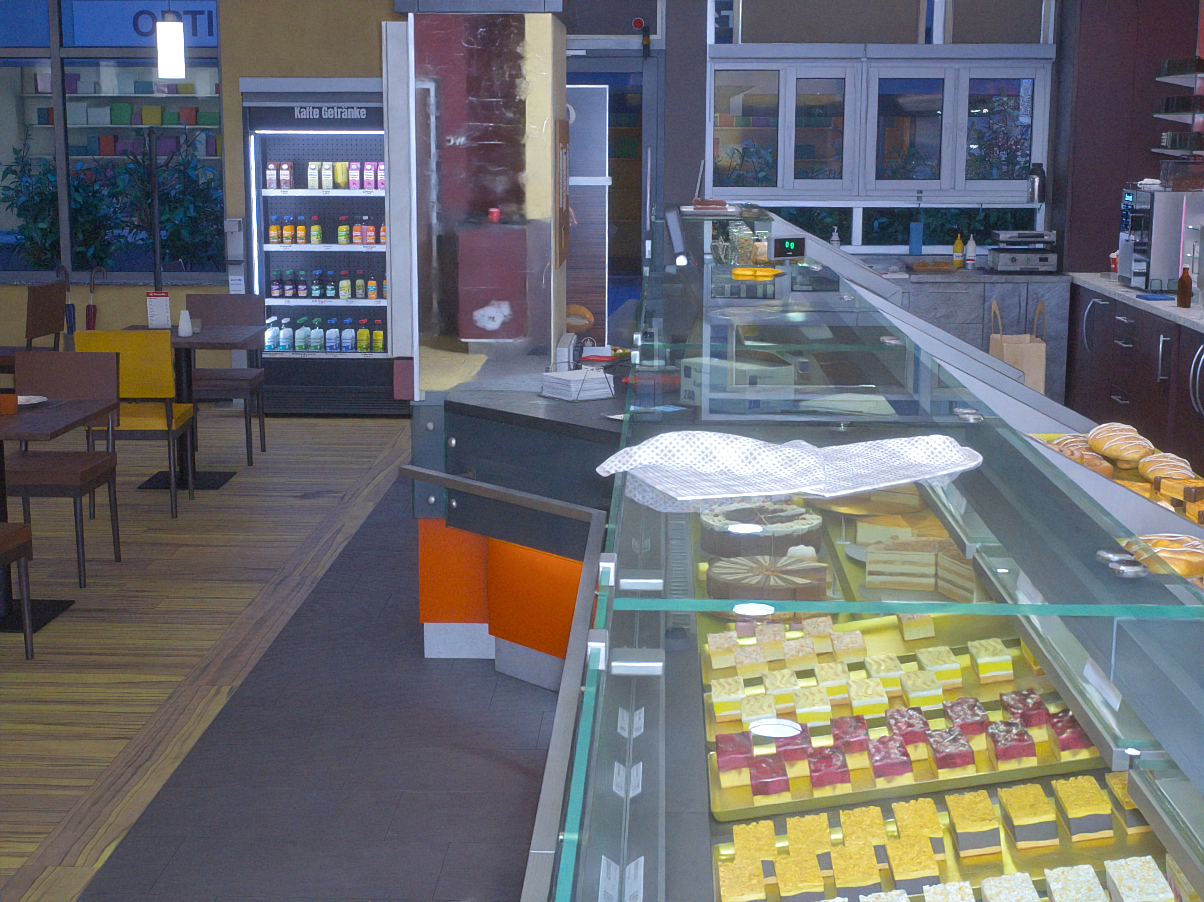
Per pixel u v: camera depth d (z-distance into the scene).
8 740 5.096
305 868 4.228
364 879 4.168
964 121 10.812
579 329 6.470
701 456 1.927
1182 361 8.157
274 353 10.597
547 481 5.230
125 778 4.804
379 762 4.930
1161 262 9.141
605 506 5.010
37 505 8.216
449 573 5.828
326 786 4.750
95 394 7.050
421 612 5.856
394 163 5.605
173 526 7.798
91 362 7.045
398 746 5.057
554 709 5.380
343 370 10.598
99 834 4.426
